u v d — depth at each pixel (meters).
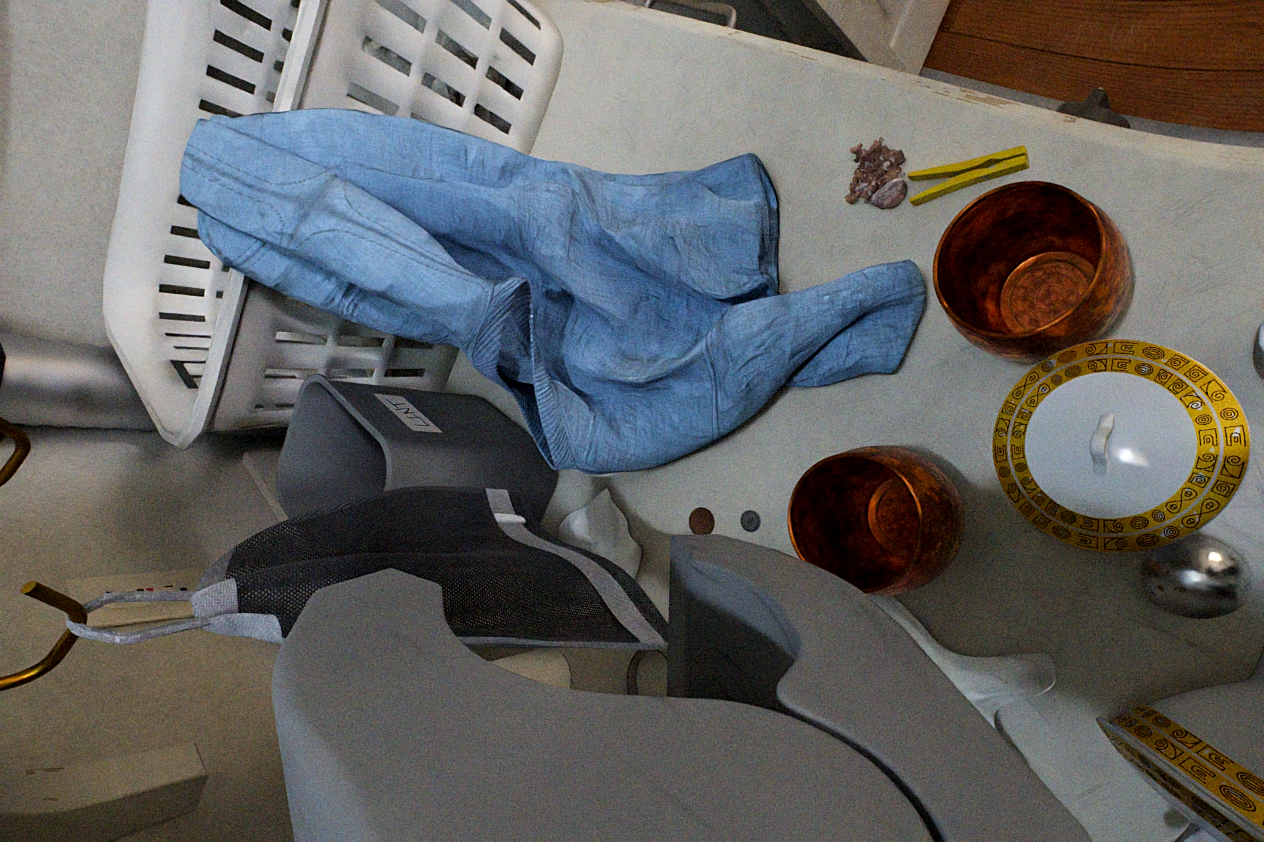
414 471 0.571
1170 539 0.323
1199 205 0.386
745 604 0.125
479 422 0.691
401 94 0.610
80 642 0.616
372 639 0.104
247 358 0.630
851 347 0.489
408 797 0.072
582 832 0.068
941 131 0.475
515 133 0.717
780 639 0.111
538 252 0.529
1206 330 0.381
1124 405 0.330
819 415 0.523
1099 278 0.331
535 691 0.089
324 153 0.518
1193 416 0.316
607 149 0.672
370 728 0.082
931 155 0.479
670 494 0.608
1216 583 0.342
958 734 0.082
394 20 0.573
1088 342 0.348
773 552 0.144
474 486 0.620
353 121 0.519
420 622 0.109
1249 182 0.375
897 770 0.076
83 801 0.464
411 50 0.596
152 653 0.636
